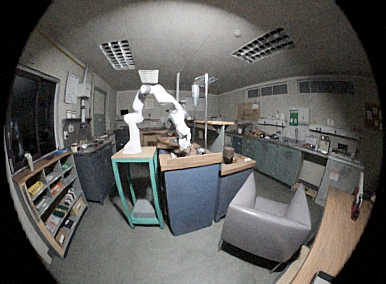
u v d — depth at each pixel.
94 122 2.009
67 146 0.983
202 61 2.072
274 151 2.121
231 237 0.690
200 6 0.682
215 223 1.265
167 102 0.945
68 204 0.628
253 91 3.305
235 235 0.662
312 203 1.020
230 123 1.053
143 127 4.273
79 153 1.041
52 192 0.397
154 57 1.797
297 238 0.316
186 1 0.609
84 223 0.758
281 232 0.414
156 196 1.054
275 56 1.334
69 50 0.581
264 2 0.416
